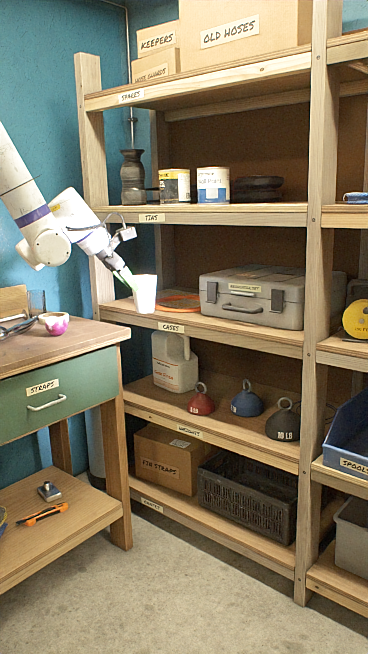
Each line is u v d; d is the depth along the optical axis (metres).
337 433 1.515
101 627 1.574
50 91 2.028
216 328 1.613
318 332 1.397
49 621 1.601
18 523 1.721
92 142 1.841
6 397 1.401
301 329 1.515
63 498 1.890
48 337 1.604
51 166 2.084
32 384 1.460
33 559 1.578
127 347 2.575
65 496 1.902
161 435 2.101
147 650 1.489
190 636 1.533
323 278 1.371
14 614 1.631
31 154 2.007
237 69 1.369
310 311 1.382
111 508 1.821
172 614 1.618
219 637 1.527
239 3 1.413
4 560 1.568
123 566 1.838
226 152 1.983
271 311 1.525
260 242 1.972
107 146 2.289
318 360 1.401
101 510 1.811
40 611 1.642
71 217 1.489
